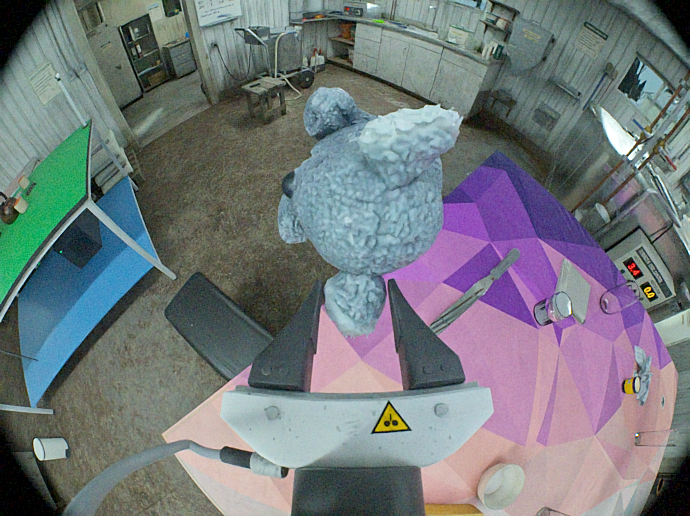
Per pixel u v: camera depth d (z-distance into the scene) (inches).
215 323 30.37
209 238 58.92
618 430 10.76
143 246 46.36
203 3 51.12
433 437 2.59
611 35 29.11
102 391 34.13
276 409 2.98
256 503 9.63
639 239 21.03
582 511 6.76
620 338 16.33
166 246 56.59
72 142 30.41
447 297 18.19
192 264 54.84
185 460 10.33
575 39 43.16
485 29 69.06
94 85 41.96
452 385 3.56
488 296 18.42
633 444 9.08
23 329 26.33
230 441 11.80
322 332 16.31
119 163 56.61
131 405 34.91
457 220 22.09
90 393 32.59
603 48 35.98
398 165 3.88
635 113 41.02
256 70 91.39
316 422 2.87
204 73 78.76
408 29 79.26
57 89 28.74
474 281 19.03
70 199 21.38
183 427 11.62
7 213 15.12
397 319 4.79
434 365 3.69
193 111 93.02
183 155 75.65
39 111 26.55
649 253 19.22
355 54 106.82
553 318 15.45
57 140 40.28
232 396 3.15
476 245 20.85
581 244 22.64
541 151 92.17
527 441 12.21
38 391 20.50
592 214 26.26
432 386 3.57
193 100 100.11
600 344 16.13
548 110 75.35
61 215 19.79
